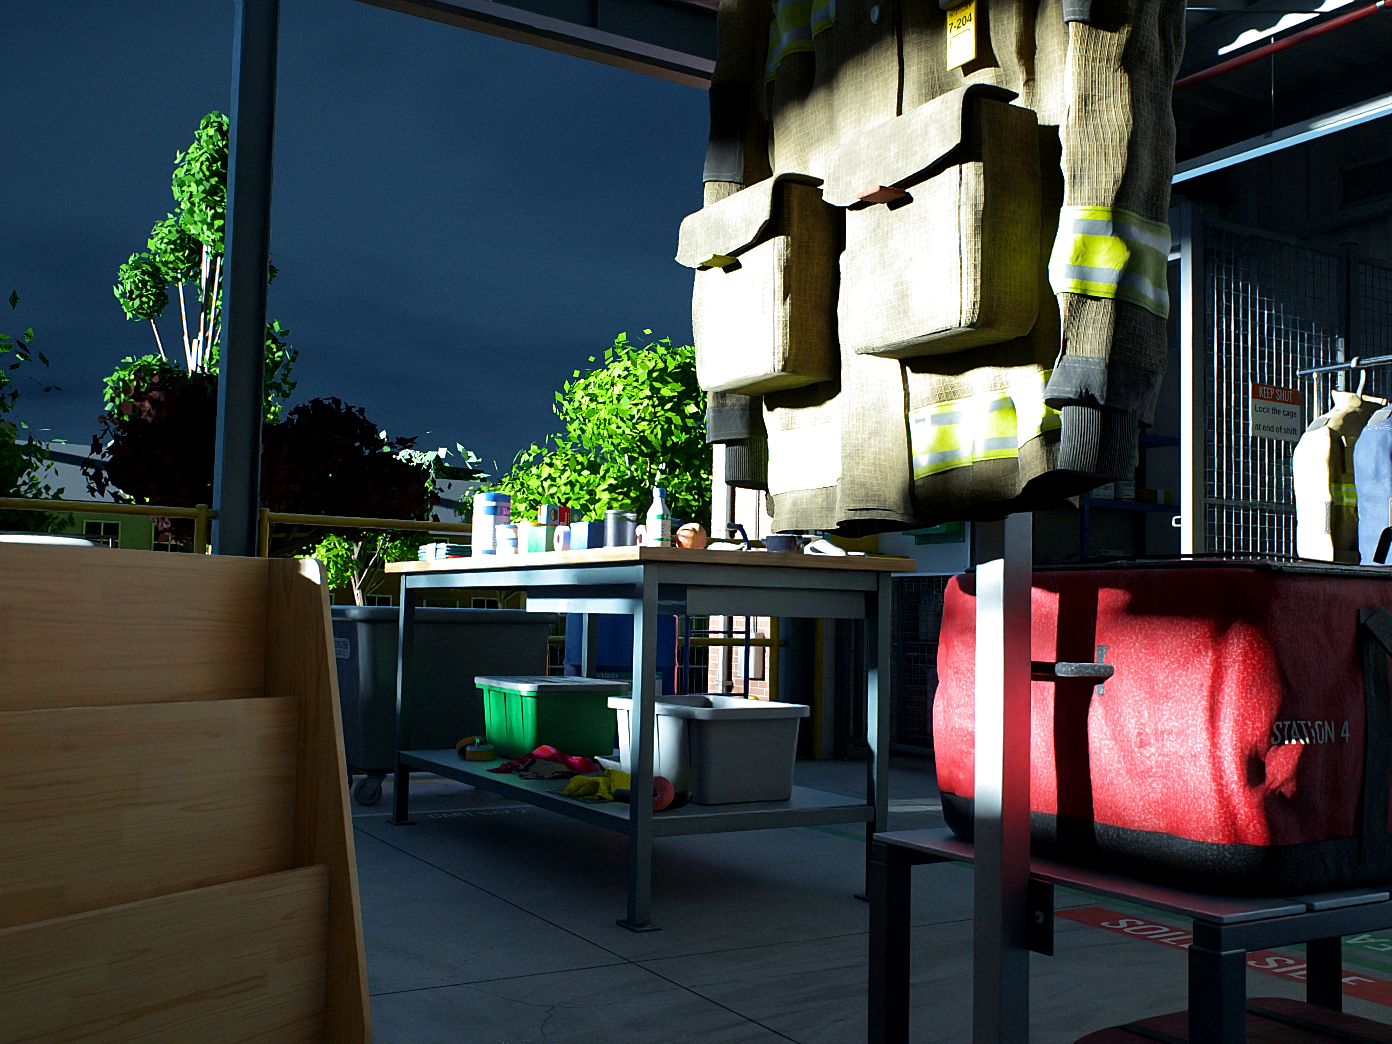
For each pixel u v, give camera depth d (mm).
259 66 5621
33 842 1724
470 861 3835
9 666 1781
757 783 3417
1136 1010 2493
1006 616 1338
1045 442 1129
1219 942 1154
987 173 1082
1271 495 8196
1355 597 1296
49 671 1832
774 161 1515
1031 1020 2416
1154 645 1294
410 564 4355
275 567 2170
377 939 2906
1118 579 1343
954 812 1532
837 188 1207
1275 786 1235
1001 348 1158
